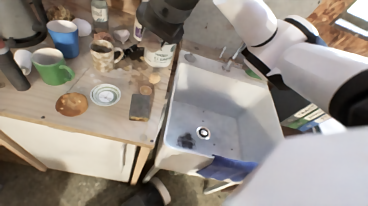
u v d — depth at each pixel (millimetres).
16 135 690
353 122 166
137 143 531
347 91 209
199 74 930
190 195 1316
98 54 568
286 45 336
